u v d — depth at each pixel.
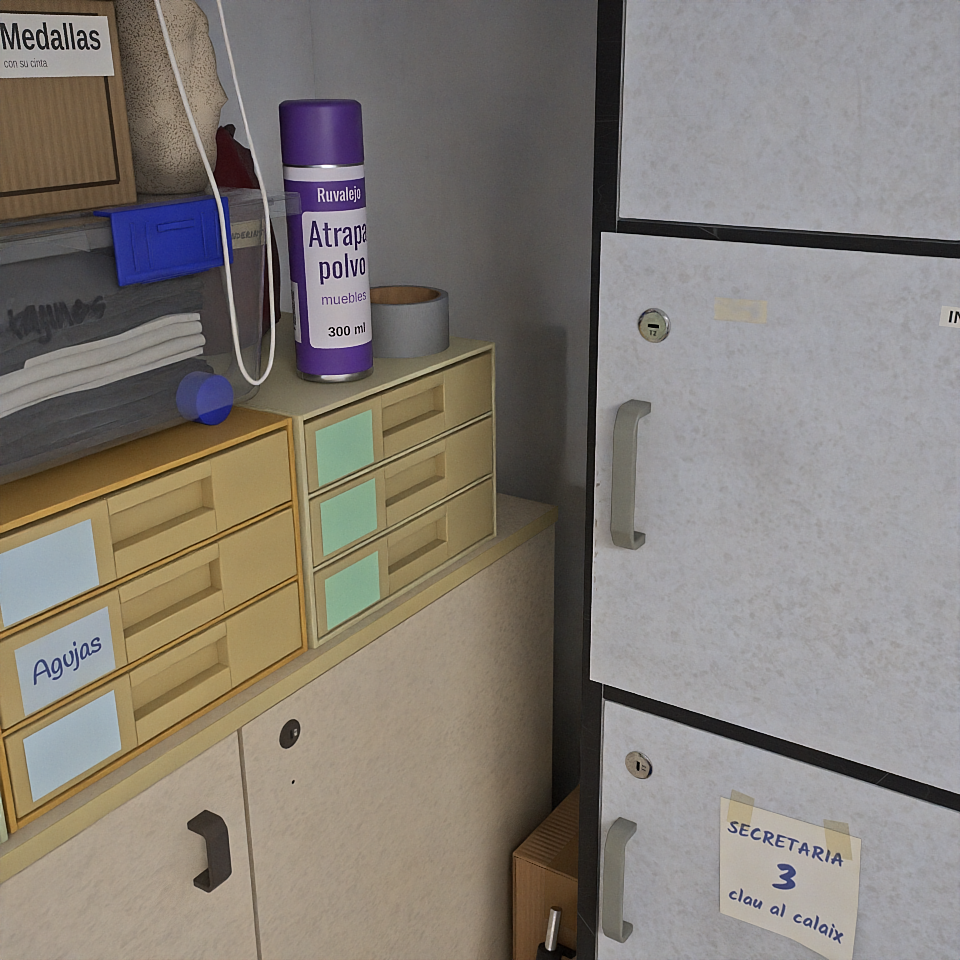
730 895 0.916
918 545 0.745
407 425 1.016
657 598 0.866
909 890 0.829
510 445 1.412
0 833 0.728
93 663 0.767
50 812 0.759
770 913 0.900
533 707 1.297
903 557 0.753
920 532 0.742
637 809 0.942
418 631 1.070
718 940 0.936
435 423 1.045
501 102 1.282
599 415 0.846
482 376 1.097
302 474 0.905
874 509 0.754
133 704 0.820
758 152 0.732
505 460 1.423
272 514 0.893
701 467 0.813
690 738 0.893
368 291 0.971
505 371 1.384
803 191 0.724
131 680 0.798
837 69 0.693
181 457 0.801
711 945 0.942
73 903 0.778
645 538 0.856
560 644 1.461
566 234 1.285
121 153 0.777
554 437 1.374
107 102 0.761
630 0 0.749
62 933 0.775
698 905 0.937
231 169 1.010
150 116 0.805
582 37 1.208
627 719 0.921
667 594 0.860
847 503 0.763
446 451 1.069
